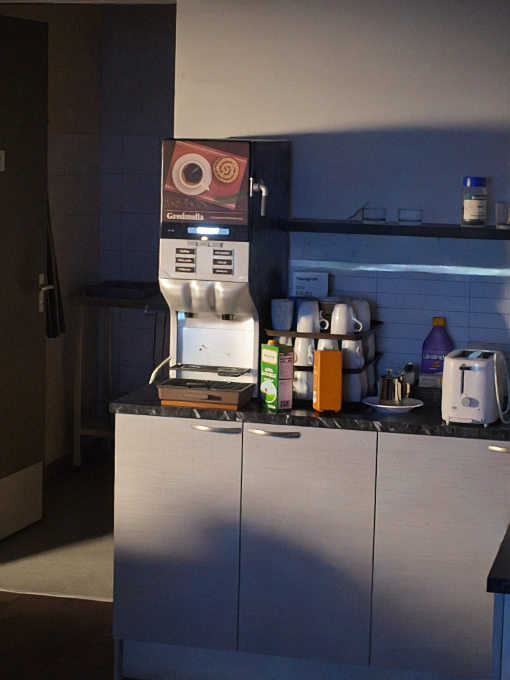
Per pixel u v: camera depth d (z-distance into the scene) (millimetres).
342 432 4706
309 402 4906
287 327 4969
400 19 5114
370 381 5108
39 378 6859
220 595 4862
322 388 4731
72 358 8035
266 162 4903
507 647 3091
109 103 8233
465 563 4661
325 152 5226
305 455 4742
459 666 4702
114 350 8380
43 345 6877
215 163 4749
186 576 4882
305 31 5195
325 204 5246
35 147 6680
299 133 5240
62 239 7810
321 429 4721
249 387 4866
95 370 8375
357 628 4766
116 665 4996
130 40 8165
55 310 7417
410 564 4702
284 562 4798
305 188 5256
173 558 4885
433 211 5161
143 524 4896
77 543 6635
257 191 4816
